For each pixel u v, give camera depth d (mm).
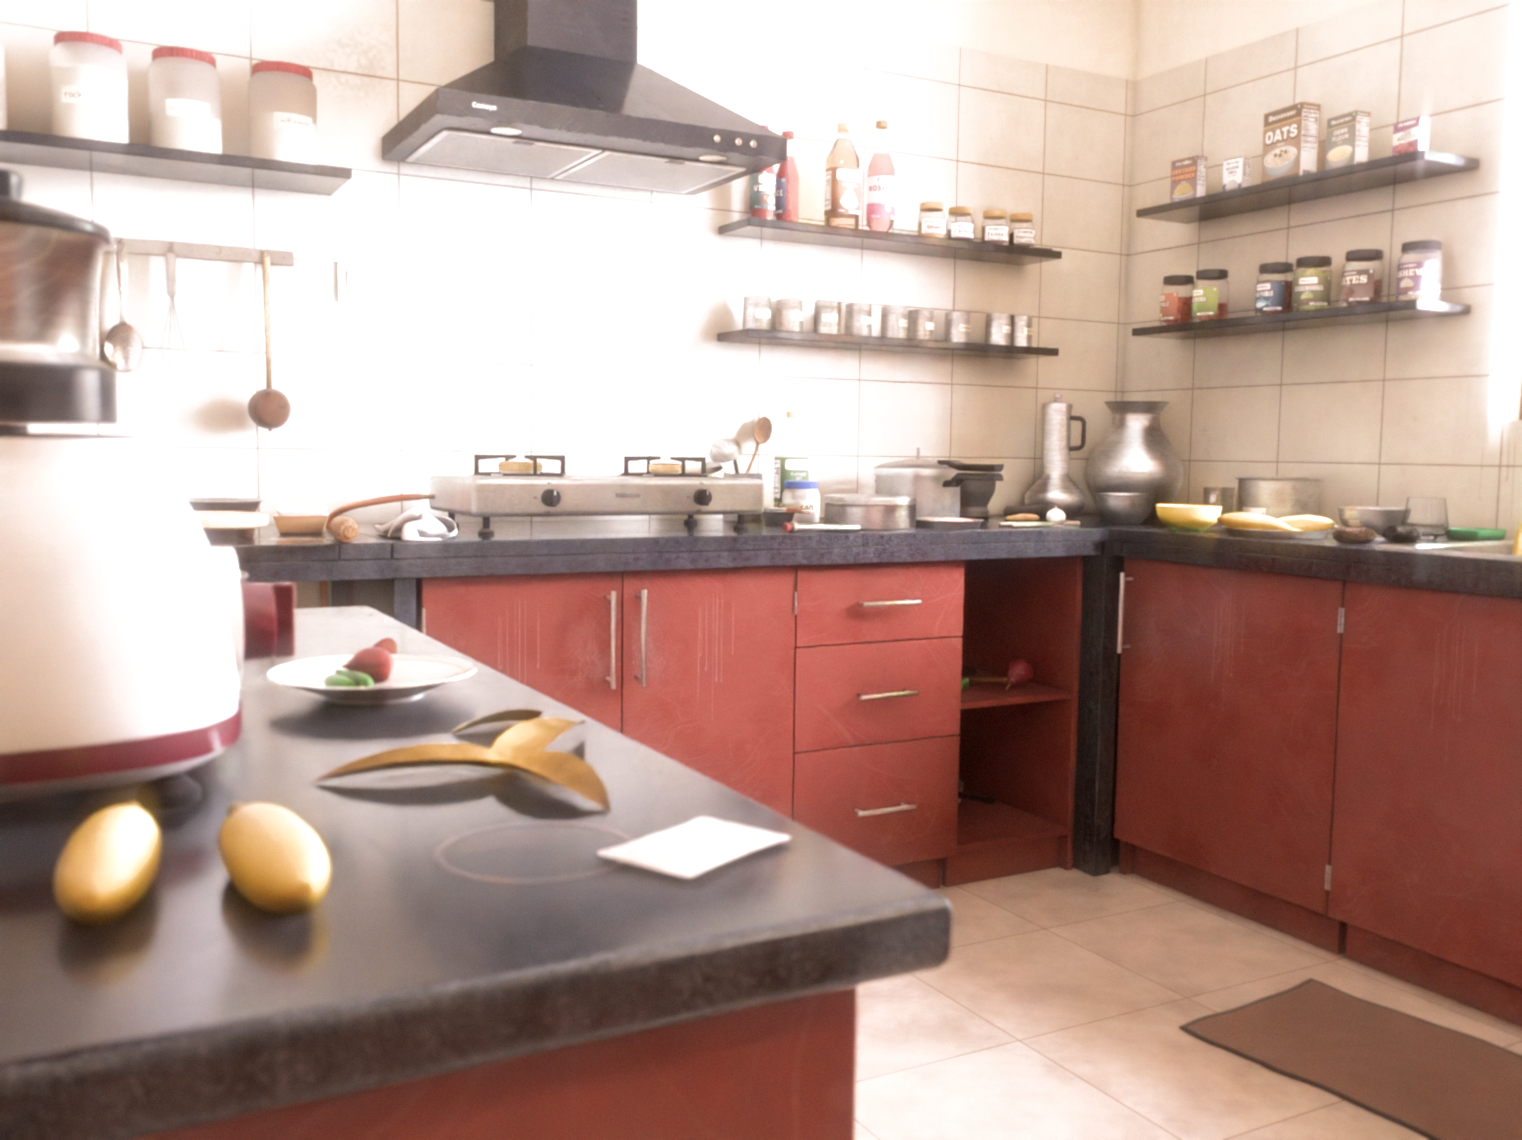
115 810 507
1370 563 2516
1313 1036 2305
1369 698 2564
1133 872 3208
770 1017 488
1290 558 2680
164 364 2689
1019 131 3668
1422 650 2462
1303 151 3208
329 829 583
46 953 437
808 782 2823
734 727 2726
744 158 2796
